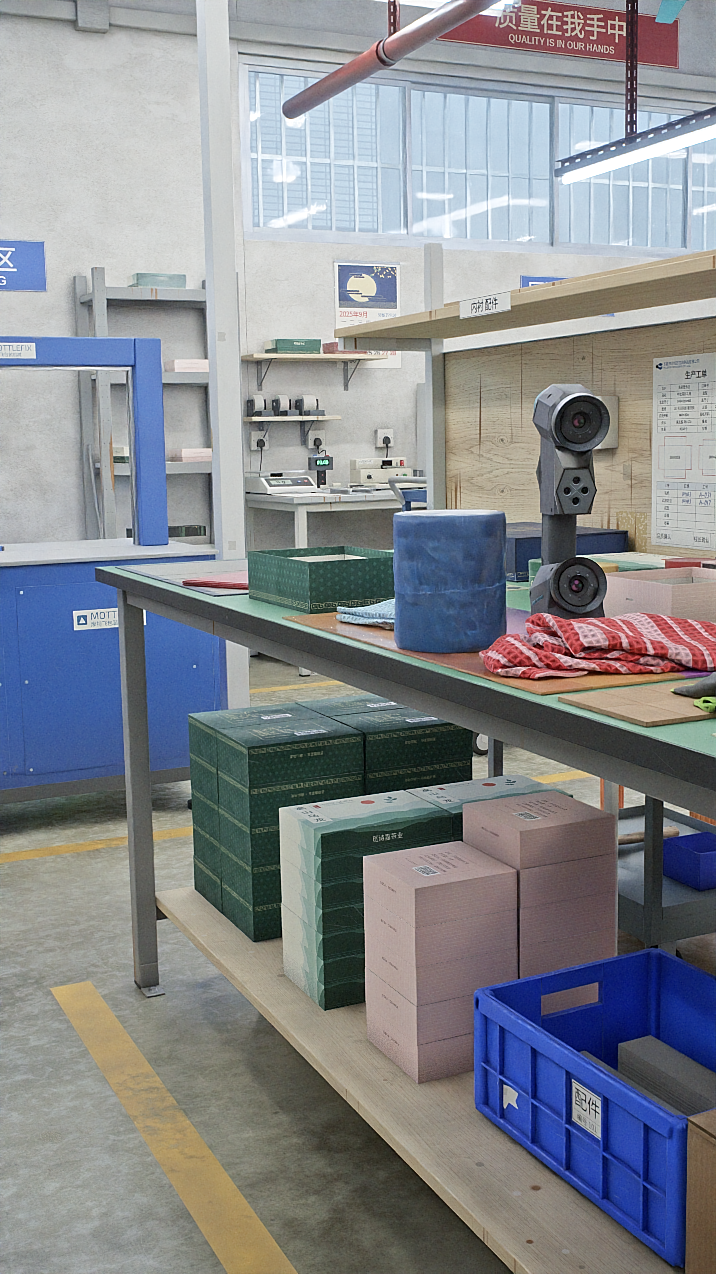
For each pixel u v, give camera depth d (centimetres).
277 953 232.6
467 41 682.5
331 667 168.7
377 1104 179.3
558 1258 145.0
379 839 209.2
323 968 207.8
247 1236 181.0
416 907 181.2
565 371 239.0
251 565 198.8
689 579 178.7
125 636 253.6
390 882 187.4
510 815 194.6
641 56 726.8
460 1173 162.1
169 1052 236.1
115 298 587.1
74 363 382.7
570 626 131.7
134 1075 227.7
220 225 384.1
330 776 240.3
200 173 633.2
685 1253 141.1
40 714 364.7
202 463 612.6
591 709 114.4
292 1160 200.0
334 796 241.1
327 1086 222.6
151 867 261.3
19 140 597.2
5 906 312.5
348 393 678.5
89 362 384.5
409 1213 185.7
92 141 610.5
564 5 703.4
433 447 279.1
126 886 324.9
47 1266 175.4
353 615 169.8
